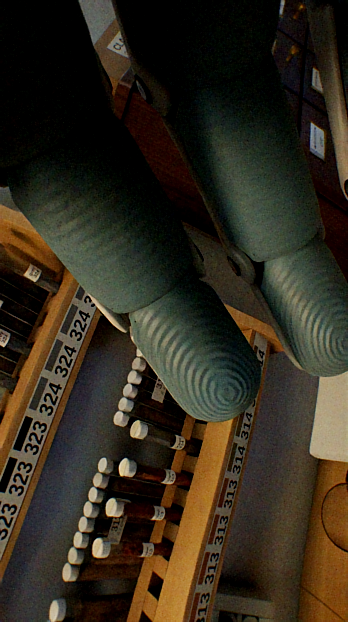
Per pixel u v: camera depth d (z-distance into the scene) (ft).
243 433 1.202
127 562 1.094
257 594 1.374
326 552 1.484
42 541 1.194
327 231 1.621
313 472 1.782
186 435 1.313
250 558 1.502
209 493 1.080
